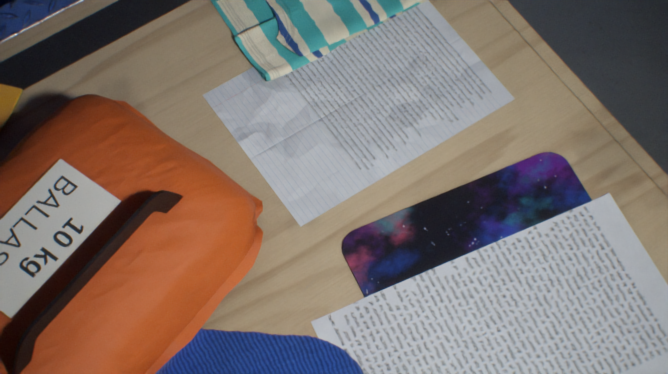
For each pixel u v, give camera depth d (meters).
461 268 1.498
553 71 1.626
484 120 1.593
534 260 1.501
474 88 1.614
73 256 1.378
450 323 1.467
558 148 1.573
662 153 2.158
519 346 1.452
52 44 1.656
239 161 1.573
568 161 1.564
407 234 1.520
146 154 1.439
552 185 1.546
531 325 1.464
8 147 1.589
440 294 1.483
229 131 1.593
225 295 1.436
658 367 1.440
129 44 1.655
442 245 1.513
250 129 1.593
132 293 1.368
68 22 1.673
